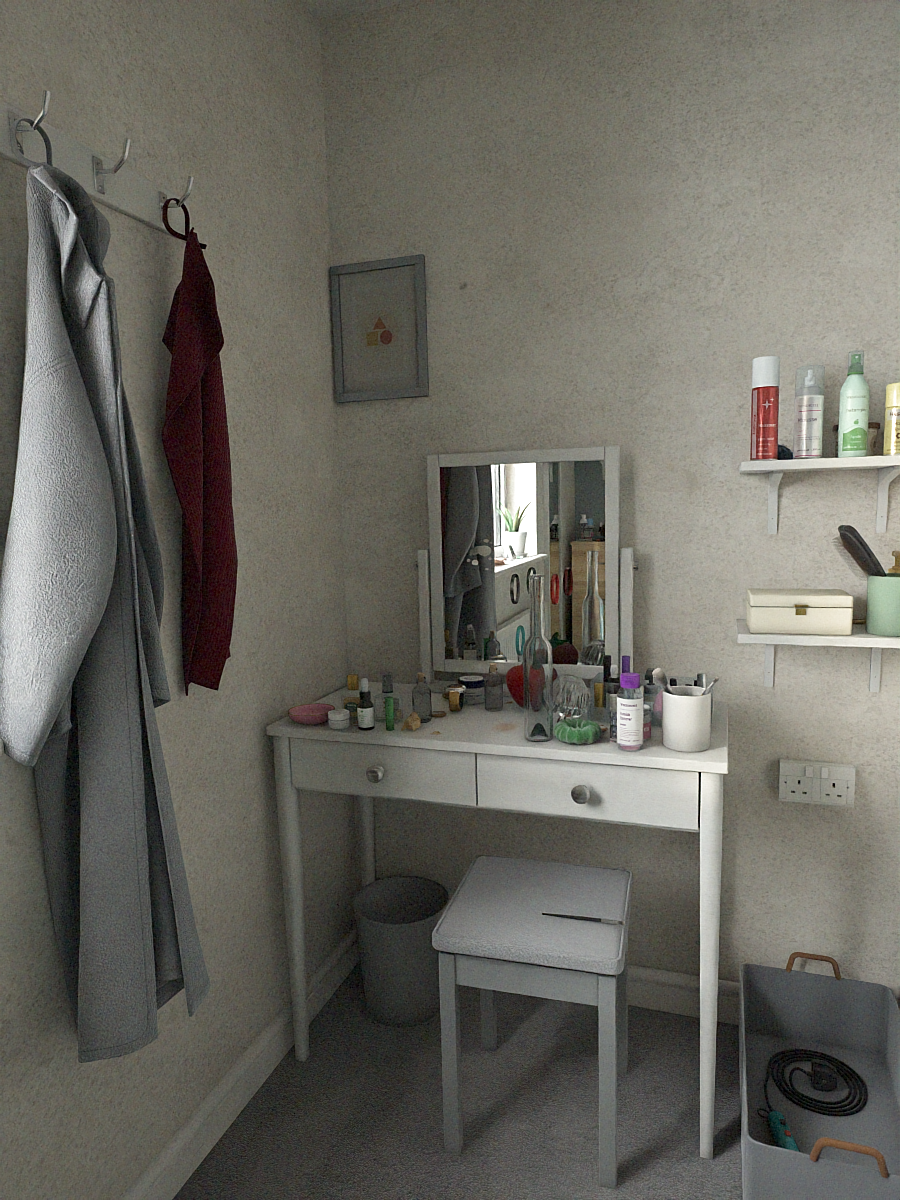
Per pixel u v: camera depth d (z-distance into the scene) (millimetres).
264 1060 1653
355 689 1629
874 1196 1206
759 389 1463
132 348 1274
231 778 1551
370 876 2019
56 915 1121
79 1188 1195
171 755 1380
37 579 989
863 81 1498
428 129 1784
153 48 1310
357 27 1809
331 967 1935
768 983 1729
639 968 1861
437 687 1850
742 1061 1465
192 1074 1450
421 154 1797
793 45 1529
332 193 1880
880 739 1633
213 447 1337
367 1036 1786
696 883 1799
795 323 1588
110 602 1060
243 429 1571
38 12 1092
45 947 1128
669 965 1845
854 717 1644
